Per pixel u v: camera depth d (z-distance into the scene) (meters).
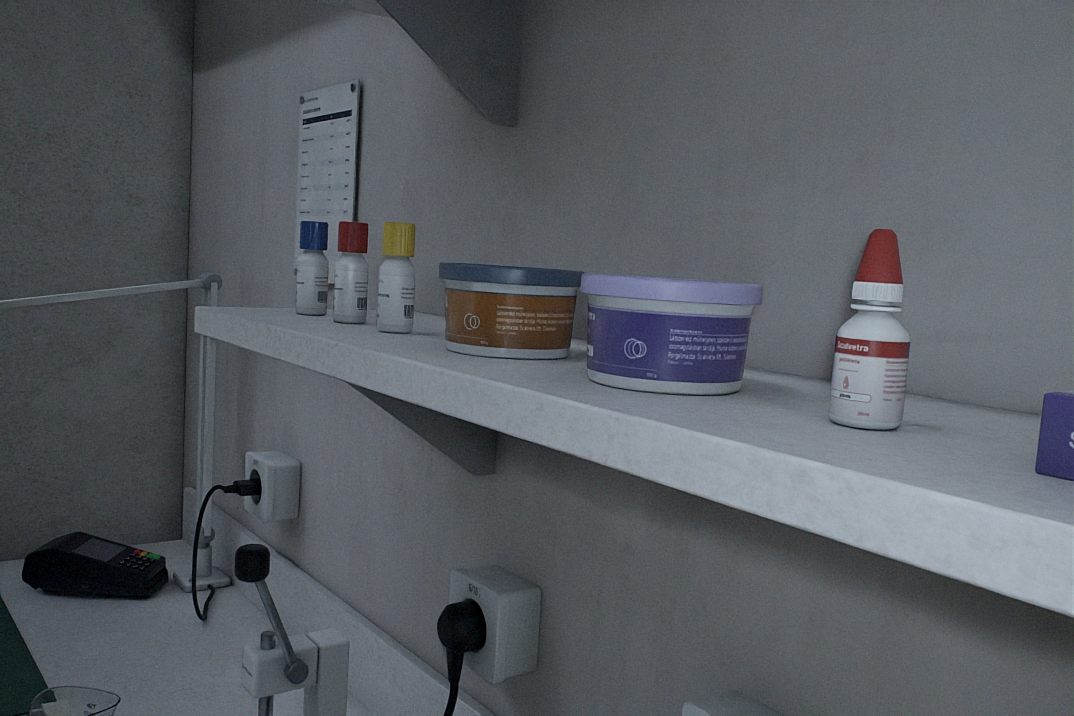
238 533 1.241
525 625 0.726
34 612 1.131
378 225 0.945
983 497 0.252
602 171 0.671
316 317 0.731
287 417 1.139
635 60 0.642
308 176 1.063
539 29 0.728
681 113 0.608
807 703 0.535
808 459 0.289
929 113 0.471
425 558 0.878
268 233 1.181
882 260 0.350
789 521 0.293
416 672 0.865
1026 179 0.433
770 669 0.556
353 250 0.684
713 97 0.586
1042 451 0.287
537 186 0.732
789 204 0.540
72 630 1.087
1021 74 0.435
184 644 1.069
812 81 0.527
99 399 1.393
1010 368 0.440
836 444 0.318
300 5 1.093
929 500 0.256
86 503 1.400
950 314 0.464
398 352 0.518
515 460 0.760
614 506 0.665
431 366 0.468
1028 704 0.436
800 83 0.533
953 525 0.250
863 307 0.353
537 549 0.738
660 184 0.624
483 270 0.510
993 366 0.447
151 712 0.912
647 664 0.640
